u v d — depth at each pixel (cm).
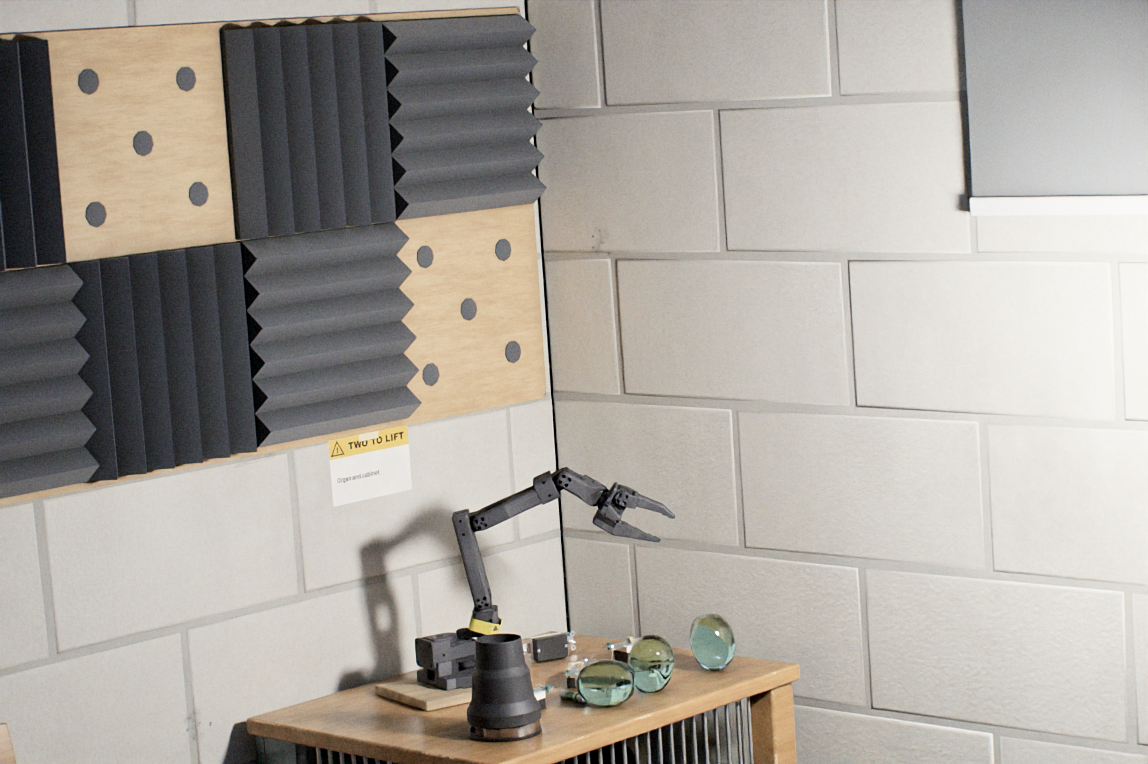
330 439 395.5
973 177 367.5
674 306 410.4
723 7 396.0
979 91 364.9
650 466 418.2
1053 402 365.6
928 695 387.0
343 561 399.2
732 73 396.5
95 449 361.9
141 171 368.5
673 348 411.7
